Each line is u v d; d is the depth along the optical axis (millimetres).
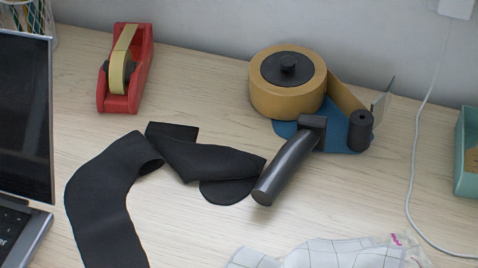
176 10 992
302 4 915
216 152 848
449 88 933
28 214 760
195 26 1003
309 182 828
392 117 916
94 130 884
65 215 781
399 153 867
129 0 1006
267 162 850
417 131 892
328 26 927
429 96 955
